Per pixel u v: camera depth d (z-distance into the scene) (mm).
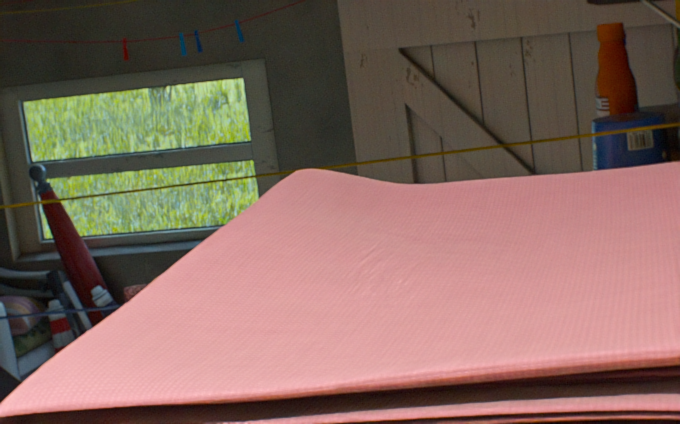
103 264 5212
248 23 4905
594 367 296
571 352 299
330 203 541
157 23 4988
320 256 462
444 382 305
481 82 2974
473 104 2995
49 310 4969
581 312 360
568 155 2890
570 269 424
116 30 5032
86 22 5055
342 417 309
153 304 405
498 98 2958
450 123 3016
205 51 4963
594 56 2814
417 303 402
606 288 387
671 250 422
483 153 2985
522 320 363
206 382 324
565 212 519
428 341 352
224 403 335
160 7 4975
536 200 540
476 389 325
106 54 5058
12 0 5111
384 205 551
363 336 367
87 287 5117
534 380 314
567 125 2878
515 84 2929
